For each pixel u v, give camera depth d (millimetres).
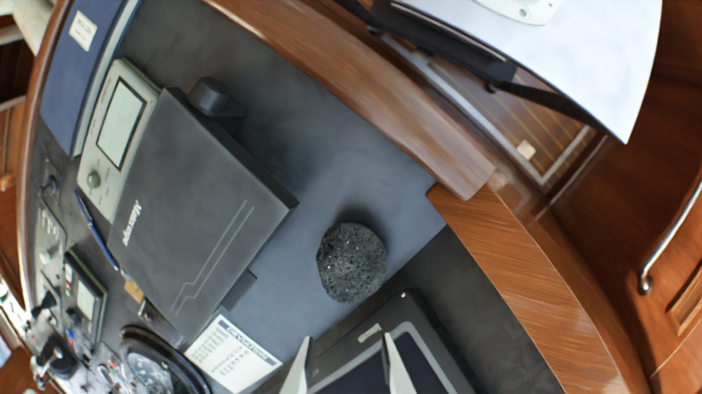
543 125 1091
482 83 1094
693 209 434
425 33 883
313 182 343
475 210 288
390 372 161
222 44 311
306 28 268
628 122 286
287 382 147
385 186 330
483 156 281
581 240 839
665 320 387
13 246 835
